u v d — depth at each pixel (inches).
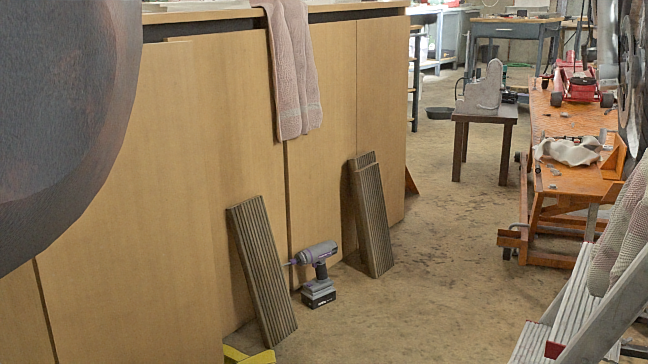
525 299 79.39
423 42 273.24
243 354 67.94
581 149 68.89
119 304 54.50
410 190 120.67
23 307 54.04
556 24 188.71
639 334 70.88
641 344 68.90
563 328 30.63
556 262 87.10
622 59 59.90
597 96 100.38
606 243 30.34
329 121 80.72
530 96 113.76
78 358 53.51
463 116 121.24
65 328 51.93
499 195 119.28
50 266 49.56
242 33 63.41
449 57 294.25
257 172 70.11
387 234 87.84
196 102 53.51
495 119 119.12
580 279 35.70
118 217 52.04
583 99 101.73
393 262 89.32
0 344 62.23
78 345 53.15
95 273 52.20
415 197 119.21
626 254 27.35
